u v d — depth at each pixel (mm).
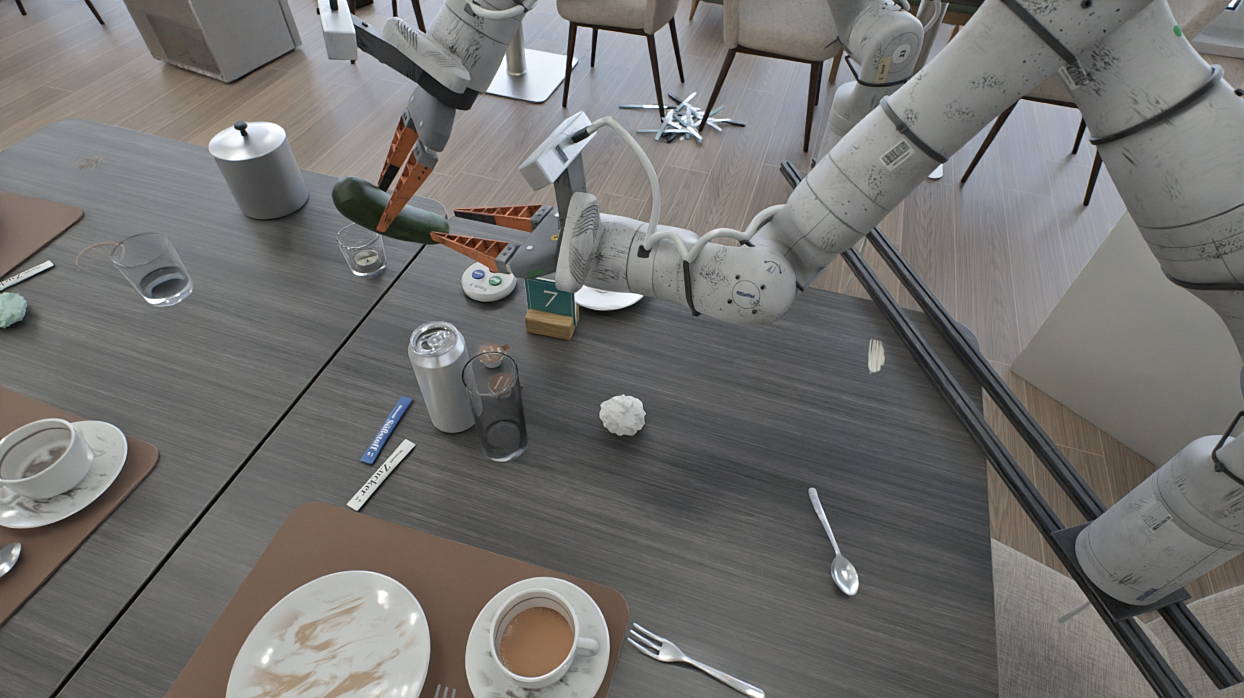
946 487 822
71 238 1093
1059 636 973
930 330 1003
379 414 873
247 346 946
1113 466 1719
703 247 571
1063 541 749
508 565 737
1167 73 456
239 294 1016
